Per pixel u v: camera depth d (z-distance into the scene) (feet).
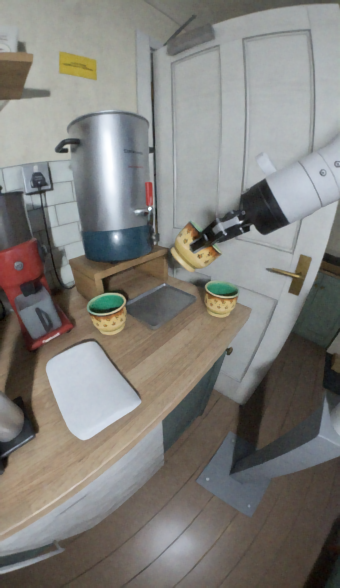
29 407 0.875
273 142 1.304
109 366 1.122
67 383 0.951
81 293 1.984
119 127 0.979
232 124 1.422
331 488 1.612
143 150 1.213
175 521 1.782
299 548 0.949
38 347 1.312
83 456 0.687
